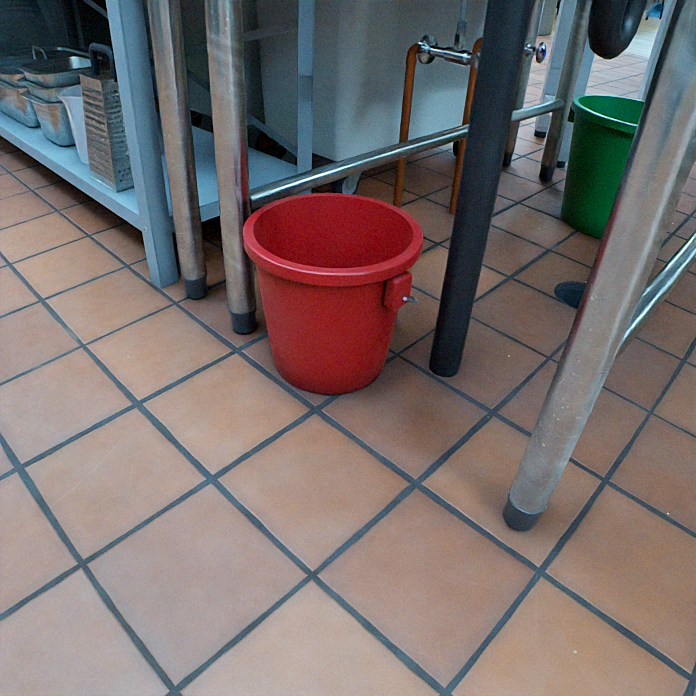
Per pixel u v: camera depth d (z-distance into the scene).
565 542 0.552
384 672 0.443
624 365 0.794
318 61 1.021
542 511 0.537
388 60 1.031
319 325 0.632
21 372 0.717
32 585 0.482
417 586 0.510
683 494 0.605
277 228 0.716
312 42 0.882
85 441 0.630
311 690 0.428
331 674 0.440
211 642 0.456
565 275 0.998
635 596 0.503
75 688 0.415
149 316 0.834
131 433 0.645
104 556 0.514
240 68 0.587
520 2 0.473
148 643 0.450
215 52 0.568
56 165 1.038
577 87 1.338
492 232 1.121
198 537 0.540
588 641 0.467
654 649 0.461
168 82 0.665
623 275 0.365
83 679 0.421
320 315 0.621
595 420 0.699
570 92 1.241
